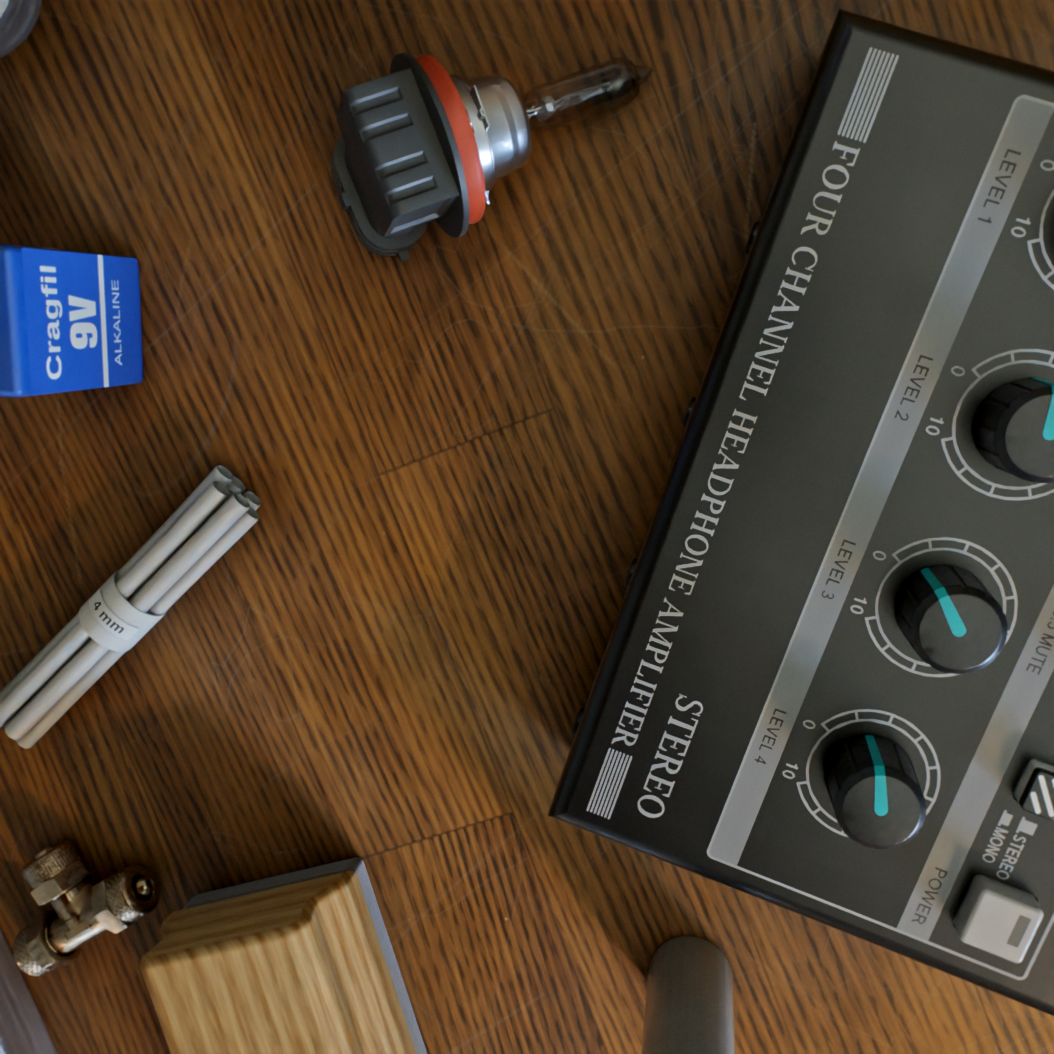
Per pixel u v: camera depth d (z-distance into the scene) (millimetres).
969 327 189
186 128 236
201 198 238
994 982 211
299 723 259
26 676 254
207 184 237
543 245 229
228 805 266
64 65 237
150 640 261
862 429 195
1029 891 206
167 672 262
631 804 215
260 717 260
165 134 237
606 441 235
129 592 246
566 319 231
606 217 226
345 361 240
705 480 201
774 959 252
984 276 187
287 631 255
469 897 261
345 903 248
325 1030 236
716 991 237
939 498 195
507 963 263
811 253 190
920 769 205
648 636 208
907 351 191
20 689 254
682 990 234
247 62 231
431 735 254
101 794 271
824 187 188
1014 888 207
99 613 246
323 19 227
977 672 200
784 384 195
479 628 247
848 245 189
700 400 199
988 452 185
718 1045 220
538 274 230
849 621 202
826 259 190
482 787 255
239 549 253
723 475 200
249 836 267
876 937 213
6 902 281
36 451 256
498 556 243
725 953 253
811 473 197
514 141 205
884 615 200
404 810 259
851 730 206
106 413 251
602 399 233
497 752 253
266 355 243
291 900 246
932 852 208
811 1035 254
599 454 235
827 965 250
